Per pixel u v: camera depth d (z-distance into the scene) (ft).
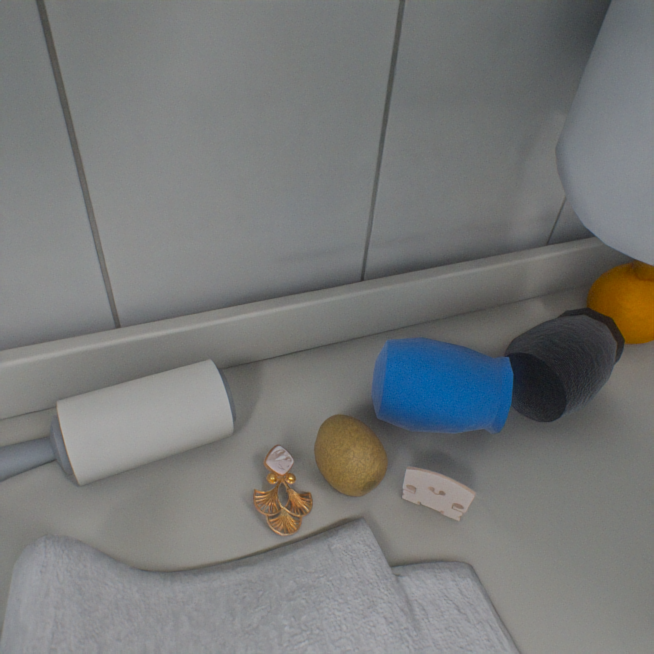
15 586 0.758
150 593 0.885
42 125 0.952
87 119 0.973
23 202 1.022
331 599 0.891
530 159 1.446
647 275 1.410
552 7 1.186
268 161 1.160
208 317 1.278
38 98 0.924
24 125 0.941
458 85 1.220
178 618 0.870
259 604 0.889
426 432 1.264
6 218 1.029
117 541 1.017
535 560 1.040
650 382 1.441
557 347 1.219
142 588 0.885
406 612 0.890
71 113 0.958
